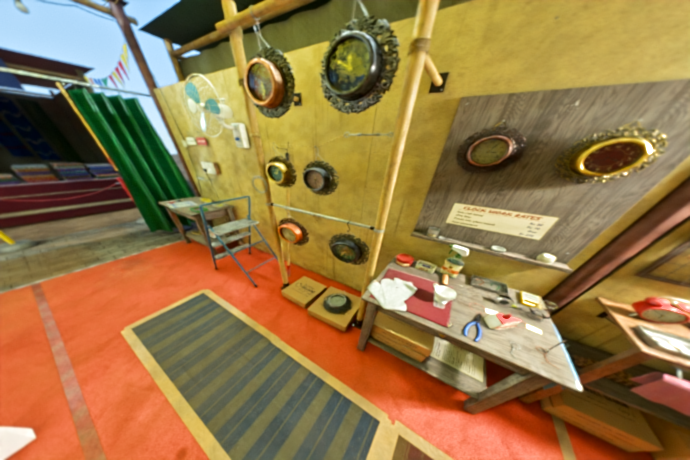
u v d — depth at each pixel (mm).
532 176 784
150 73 1827
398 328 1104
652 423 920
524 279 1016
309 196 1524
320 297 1635
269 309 1591
